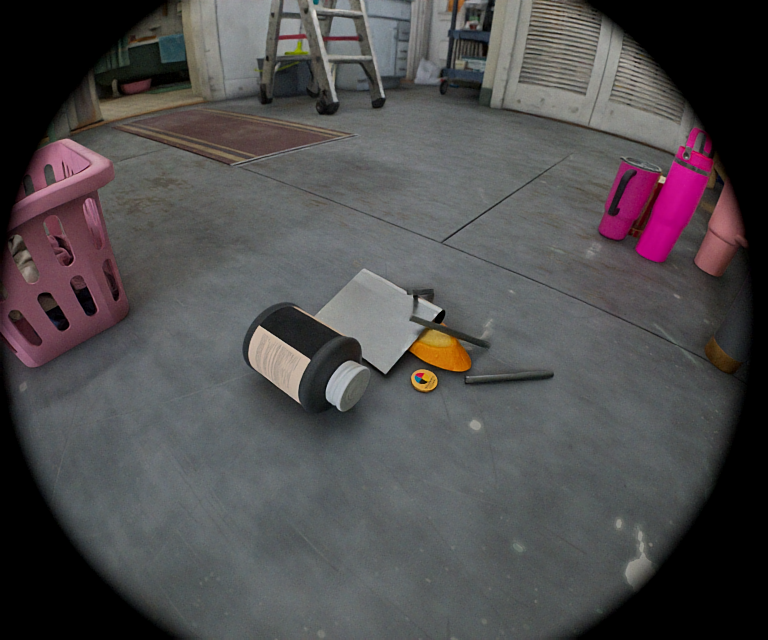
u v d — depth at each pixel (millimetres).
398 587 242
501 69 2167
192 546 254
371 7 2310
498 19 2004
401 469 319
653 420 364
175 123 1581
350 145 1234
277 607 227
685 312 532
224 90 2230
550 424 361
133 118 1824
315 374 306
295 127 1452
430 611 229
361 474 313
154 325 455
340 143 1254
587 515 284
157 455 313
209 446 326
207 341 437
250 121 1566
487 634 216
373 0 2286
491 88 2297
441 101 2428
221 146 1186
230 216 729
